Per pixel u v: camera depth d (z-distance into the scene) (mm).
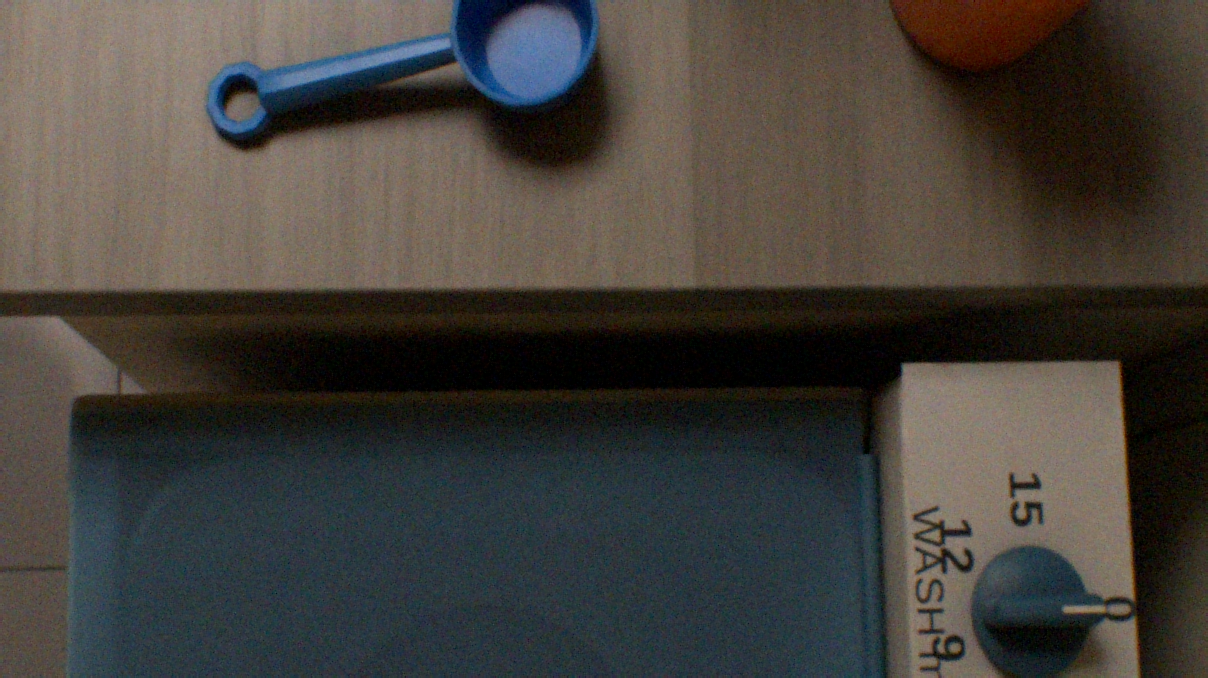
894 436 630
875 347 728
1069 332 703
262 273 572
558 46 584
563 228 582
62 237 568
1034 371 623
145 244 570
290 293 573
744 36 597
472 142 584
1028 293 600
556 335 683
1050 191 598
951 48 583
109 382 1400
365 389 809
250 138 578
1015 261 593
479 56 585
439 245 578
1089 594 588
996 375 622
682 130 590
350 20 586
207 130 577
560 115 588
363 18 587
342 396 651
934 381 620
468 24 576
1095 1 609
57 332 1403
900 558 623
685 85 593
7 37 576
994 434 619
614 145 588
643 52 593
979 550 612
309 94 567
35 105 573
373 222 577
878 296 599
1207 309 661
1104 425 623
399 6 588
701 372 783
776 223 588
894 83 599
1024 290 595
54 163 571
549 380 795
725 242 586
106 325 641
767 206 589
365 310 602
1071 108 603
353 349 703
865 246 590
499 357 730
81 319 628
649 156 588
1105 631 612
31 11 578
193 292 569
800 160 592
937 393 619
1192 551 735
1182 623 745
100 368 1401
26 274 565
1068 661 603
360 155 580
